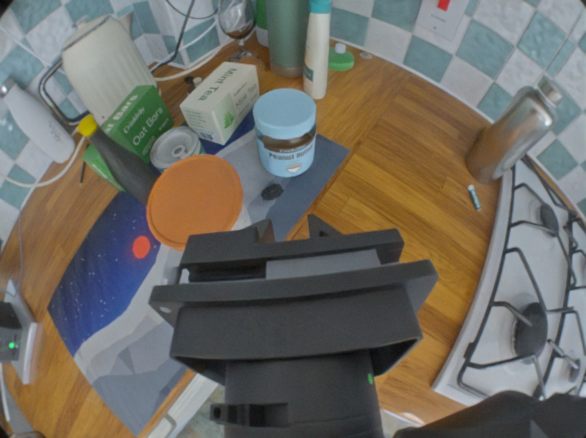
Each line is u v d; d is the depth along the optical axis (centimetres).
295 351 6.0
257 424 5.1
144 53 43.3
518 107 19.3
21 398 14.3
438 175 32.9
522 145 21.7
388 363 9.0
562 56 15.0
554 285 24.5
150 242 28.7
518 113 19.6
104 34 19.8
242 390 5.8
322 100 38.3
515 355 19.9
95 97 26.5
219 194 19.6
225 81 30.2
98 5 22.8
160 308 7.5
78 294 25.2
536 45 18.3
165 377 22.2
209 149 34.2
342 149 34.1
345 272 7.5
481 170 30.6
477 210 30.3
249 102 35.5
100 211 30.5
